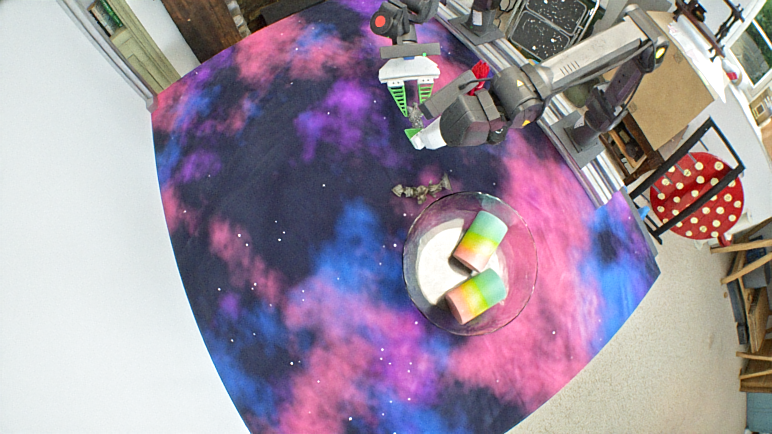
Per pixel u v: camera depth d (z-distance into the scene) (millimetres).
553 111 715
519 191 660
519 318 574
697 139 785
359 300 605
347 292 611
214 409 464
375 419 525
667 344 1110
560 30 1522
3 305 126
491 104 382
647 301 1220
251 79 806
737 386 776
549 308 574
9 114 183
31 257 205
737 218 761
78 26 398
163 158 742
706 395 883
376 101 751
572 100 1596
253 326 594
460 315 498
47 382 149
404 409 530
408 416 524
